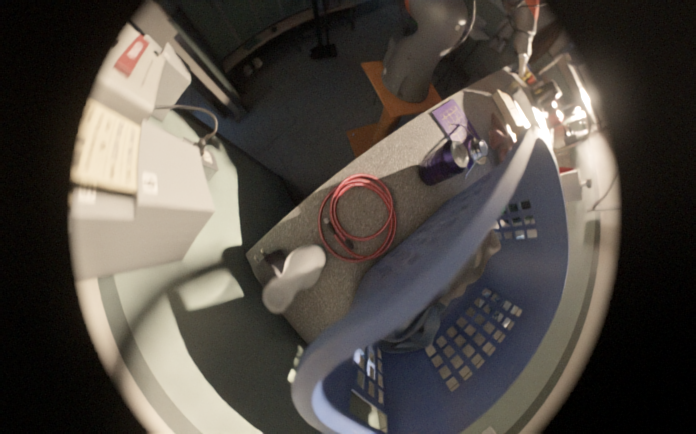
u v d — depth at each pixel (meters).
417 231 0.287
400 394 0.177
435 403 0.138
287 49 1.325
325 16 0.812
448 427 0.081
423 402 0.151
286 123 1.268
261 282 0.241
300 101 1.278
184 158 0.117
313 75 1.294
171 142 0.097
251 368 0.148
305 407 0.071
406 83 0.461
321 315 0.309
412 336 0.280
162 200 0.072
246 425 0.066
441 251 0.081
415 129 0.326
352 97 1.276
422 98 0.510
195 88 0.736
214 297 0.176
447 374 0.252
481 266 0.257
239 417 0.070
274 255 0.270
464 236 0.077
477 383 0.117
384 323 0.075
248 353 0.165
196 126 0.315
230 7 0.452
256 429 0.070
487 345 0.227
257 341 0.199
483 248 0.259
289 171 1.247
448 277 0.076
